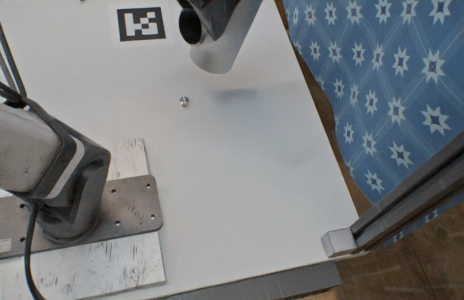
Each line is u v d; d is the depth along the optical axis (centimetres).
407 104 42.4
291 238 51.5
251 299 47.8
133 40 63.7
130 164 52.2
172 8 67.9
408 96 42.0
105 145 53.1
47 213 40.7
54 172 32.6
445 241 134.2
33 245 45.2
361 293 123.1
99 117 56.6
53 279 44.8
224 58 50.0
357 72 53.5
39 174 32.0
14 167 29.2
